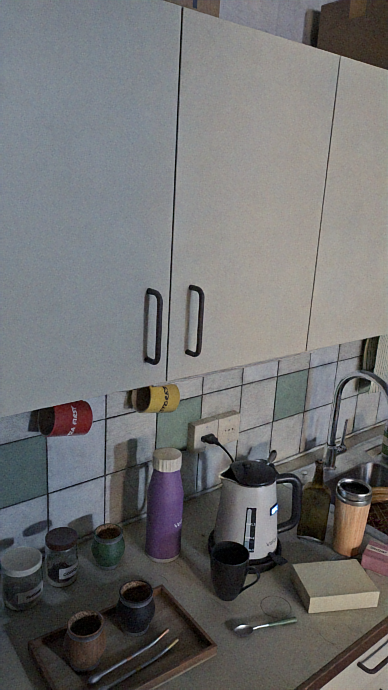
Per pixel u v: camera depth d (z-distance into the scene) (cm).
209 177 95.1
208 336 104.3
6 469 120.2
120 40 79.0
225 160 96.4
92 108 78.8
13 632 109.6
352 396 202.1
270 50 96.7
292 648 109.5
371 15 130.4
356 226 124.9
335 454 179.1
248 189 101.5
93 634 98.5
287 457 185.6
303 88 103.9
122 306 90.4
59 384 86.5
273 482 129.3
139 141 84.8
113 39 78.3
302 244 114.8
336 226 120.4
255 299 109.9
